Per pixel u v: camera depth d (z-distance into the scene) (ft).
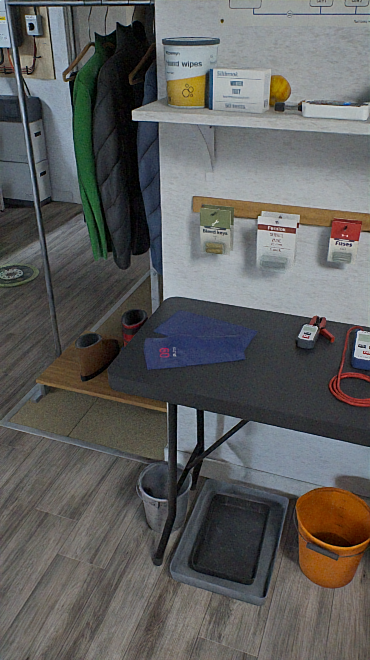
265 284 5.271
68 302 10.718
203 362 4.582
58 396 8.181
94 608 5.329
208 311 5.345
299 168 4.645
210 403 4.226
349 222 4.631
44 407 7.962
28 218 14.854
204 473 6.737
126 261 6.390
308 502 5.656
